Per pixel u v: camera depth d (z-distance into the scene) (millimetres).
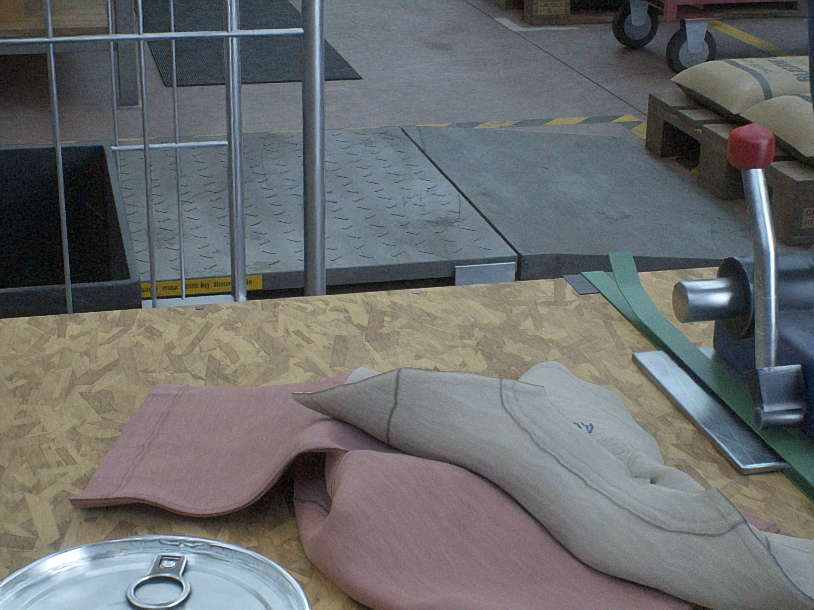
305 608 543
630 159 3711
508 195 3259
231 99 1555
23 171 2162
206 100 4269
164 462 746
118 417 806
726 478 751
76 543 683
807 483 743
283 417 771
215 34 1526
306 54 1551
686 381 849
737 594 622
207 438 772
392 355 891
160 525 699
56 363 873
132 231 2976
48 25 1484
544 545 655
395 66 4727
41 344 899
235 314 949
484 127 4022
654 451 754
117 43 4103
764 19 5581
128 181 3302
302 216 3086
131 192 3226
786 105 3301
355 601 641
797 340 792
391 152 3556
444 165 3461
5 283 2215
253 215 3083
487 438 675
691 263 2978
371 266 2816
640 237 3068
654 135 3790
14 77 4508
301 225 3030
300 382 852
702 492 643
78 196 2194
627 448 674
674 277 1024
